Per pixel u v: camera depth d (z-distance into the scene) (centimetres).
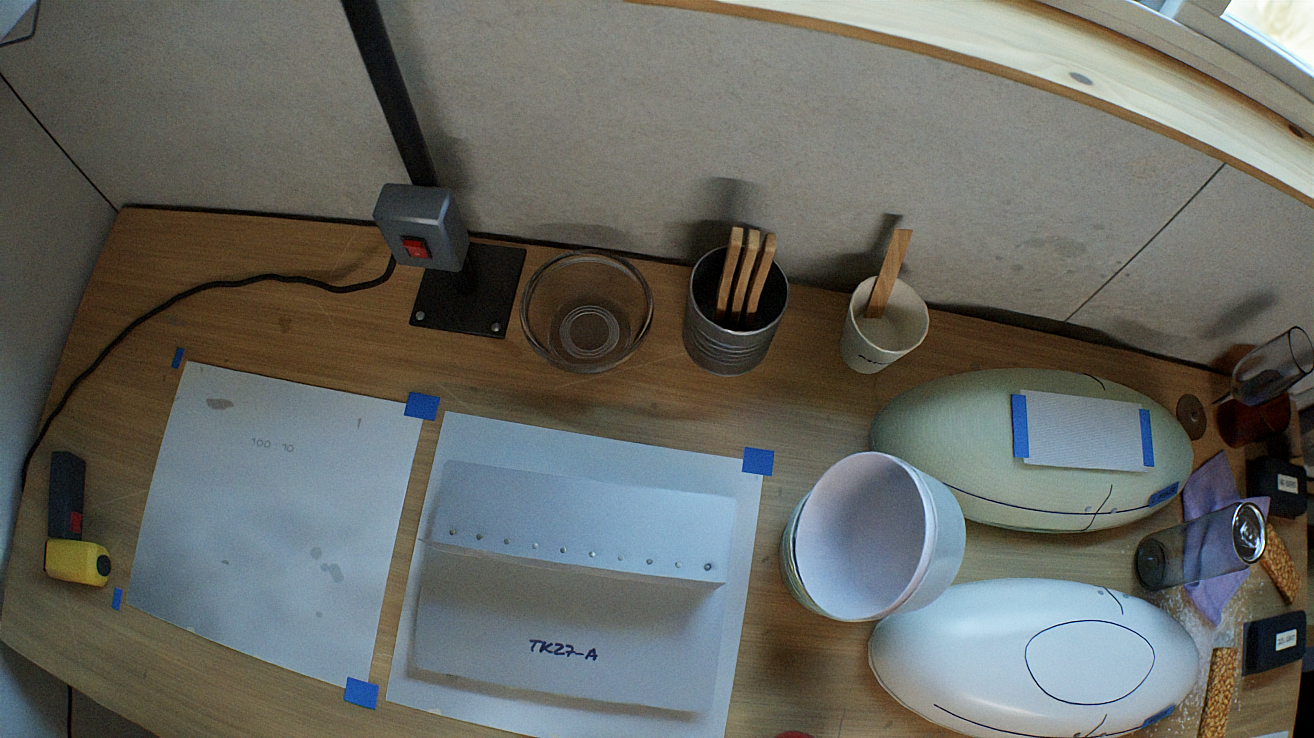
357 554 63.6
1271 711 54.1
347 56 52.2
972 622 55.6
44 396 72.0
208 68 53.9
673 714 58.8
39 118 61.0
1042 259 61.9
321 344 71.3
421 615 59.9
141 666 58.3
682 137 57.3
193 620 60.4
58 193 68.9
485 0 45.7
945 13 43.7
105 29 47.8
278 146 65.3
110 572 61.8
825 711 58.8
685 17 45.0
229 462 66.4
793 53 46.3
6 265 61.5
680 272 74.2
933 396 64.3
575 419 68.6
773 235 54.8
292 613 61.3
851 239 66.3
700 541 62.5
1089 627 53.7
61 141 65.8
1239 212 46.0
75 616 59.6
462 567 61.5
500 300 72.3
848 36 43.7
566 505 63.6
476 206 72.0
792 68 47.7
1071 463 59.1
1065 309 68.9
